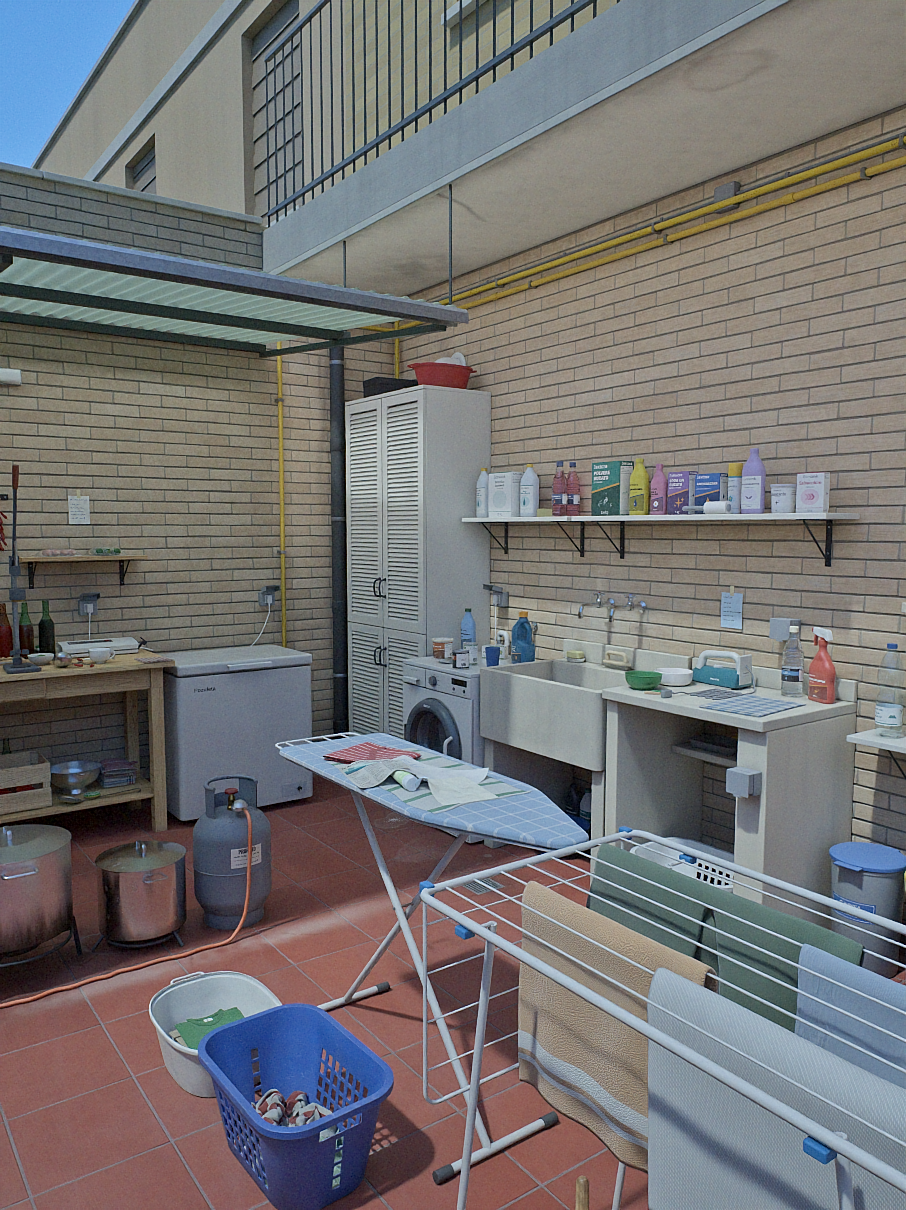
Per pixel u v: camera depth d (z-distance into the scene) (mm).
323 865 4125
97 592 4729
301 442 5480
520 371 4799
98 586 4849
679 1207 1245
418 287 5452
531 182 3791
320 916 3584
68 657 4267
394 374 5815
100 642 4690
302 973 3126
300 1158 1979
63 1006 2911
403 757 2553
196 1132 2307
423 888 1608
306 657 4950
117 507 4876
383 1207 2051
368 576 5311
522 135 3351
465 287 5149
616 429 4265
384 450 5084
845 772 3335
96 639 4744
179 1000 2740
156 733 4532
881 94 3020
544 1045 1583
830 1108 1046
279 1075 2410
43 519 4664
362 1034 2750
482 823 2038
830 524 3390
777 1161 1117
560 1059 1550
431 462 4807
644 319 4082
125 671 4430
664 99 3056
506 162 3584
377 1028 2783
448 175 3735
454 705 4407
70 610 4779
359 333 5655
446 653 4751
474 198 3976
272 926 3497
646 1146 1413
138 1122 2344
